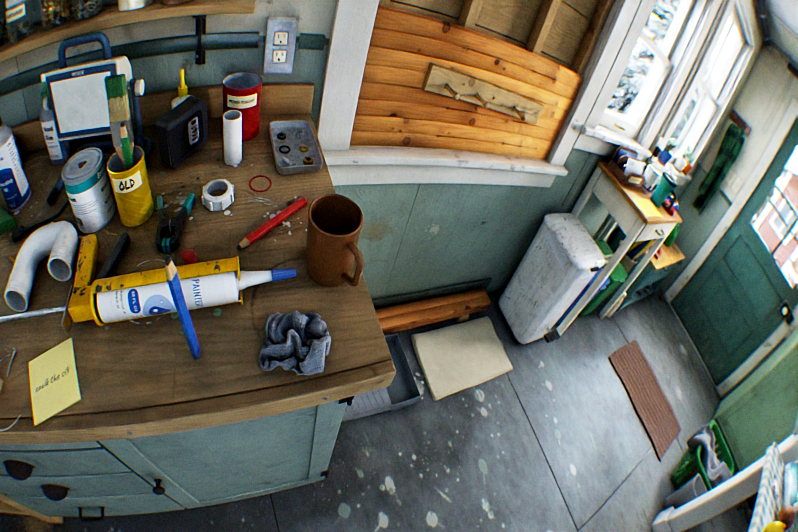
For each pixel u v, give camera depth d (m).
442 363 1.592
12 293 0.290
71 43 0.330
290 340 0.419
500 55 0.924
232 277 0.421
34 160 0.460
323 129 0.869
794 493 0.453
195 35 0.572
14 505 0.433
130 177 0.416
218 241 0.511
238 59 0.661
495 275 1.862
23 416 0.234
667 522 1.189
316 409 0.602
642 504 1.352
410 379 1.464
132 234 0.460
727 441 1.753
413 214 1.271
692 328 2.407
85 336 0.338
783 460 0.655
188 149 0.589
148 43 0.523
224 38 0.607
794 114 1.208
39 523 0.573
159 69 0.579
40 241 0.341
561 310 1.659
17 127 0.409
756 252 1.757
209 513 0.928
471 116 1.055
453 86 0.929
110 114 0.362
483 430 1.441
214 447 0.567
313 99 0.818
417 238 1.376
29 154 0.462
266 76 0.722
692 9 1.050
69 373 0.298
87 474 0.462
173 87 0.625
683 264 2.474
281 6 0.621
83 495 0.519
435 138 1.066
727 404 1.824
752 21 1.088
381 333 0.503
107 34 0.457
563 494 1.325
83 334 0.338
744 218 1.842
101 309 0.333
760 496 0.505
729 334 2.044
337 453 1.217
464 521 1.173
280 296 0.489
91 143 0.526
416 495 1.198
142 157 0.431
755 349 1.775
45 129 0.415
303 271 0.528
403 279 1.531
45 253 0.355
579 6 0.928
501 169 1.210
